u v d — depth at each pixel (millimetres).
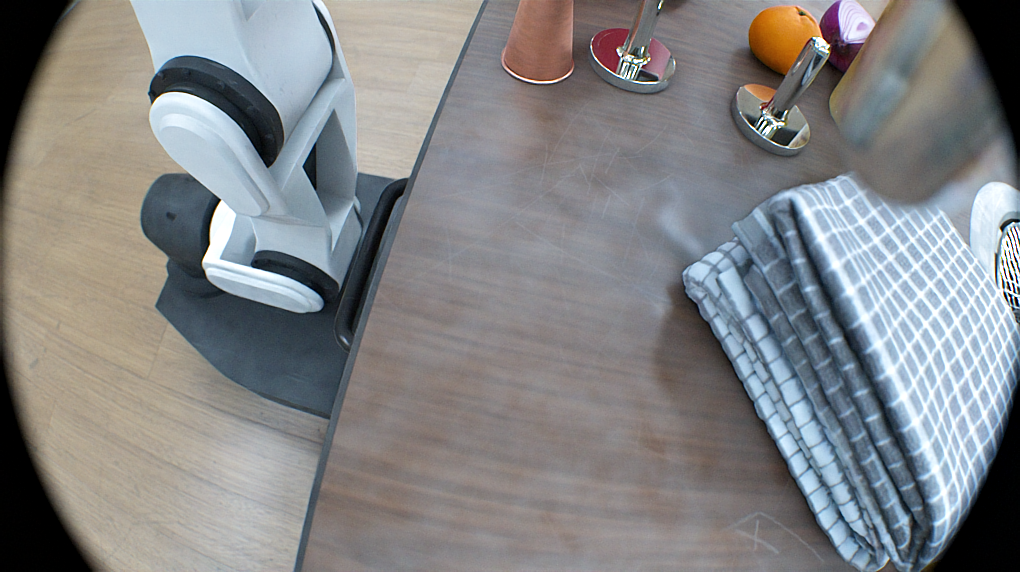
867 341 136
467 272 217
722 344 206
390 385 191
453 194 235
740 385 203
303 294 632
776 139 266
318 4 400
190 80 309
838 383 151
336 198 635
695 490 181
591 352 205
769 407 191
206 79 307
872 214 180
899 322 147
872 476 137
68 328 846
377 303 207
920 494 119
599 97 276
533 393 195
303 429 836
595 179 247
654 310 217
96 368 819
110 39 1336
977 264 170
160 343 870
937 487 112
